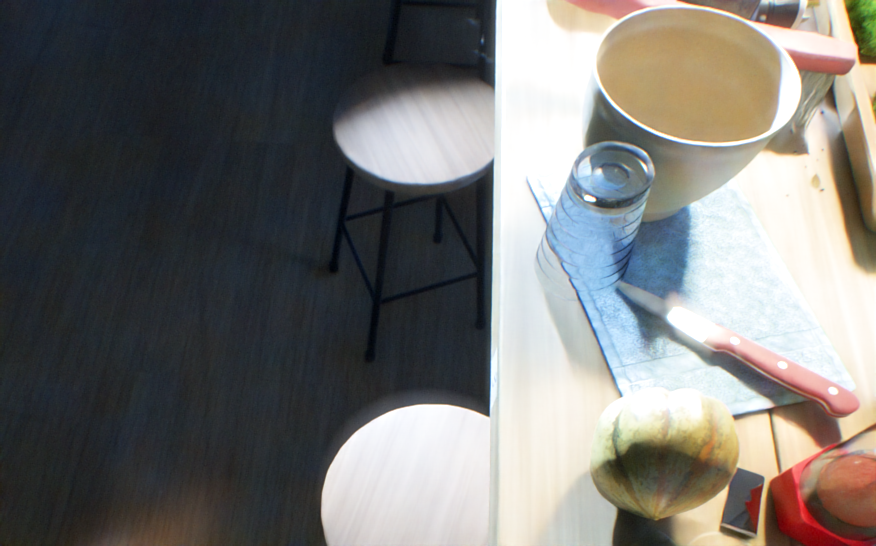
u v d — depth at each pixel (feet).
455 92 3.412
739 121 1.682
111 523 4.122
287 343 4.619
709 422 1.243
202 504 4.165
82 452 4.311
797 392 1.557
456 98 3.395
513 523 1.480
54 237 5.002
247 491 4.196
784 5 1.978
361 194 5.139
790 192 1.845
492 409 1.693
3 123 5.472
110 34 5.886
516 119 1.963
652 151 1.481
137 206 5.113
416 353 4.578
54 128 5.444
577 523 1.479
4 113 5.517
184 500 4.177
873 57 1.999
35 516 4.145
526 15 2.143
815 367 1.612
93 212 5.093
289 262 4.891
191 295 4.784
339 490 2.572
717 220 1.791
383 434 2.663
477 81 3.442
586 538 1.466
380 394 4.456
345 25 5.904
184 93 5.588
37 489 4.215
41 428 4.382
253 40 5.838
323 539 4.070
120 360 4.578
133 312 4.732
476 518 2.523
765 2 1.978
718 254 1.746
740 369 1.610
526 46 2.086
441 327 4.659
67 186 5.198
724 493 1.503
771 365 1.568
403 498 2.557
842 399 1.524
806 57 1.783
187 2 6.046
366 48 5.784
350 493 2.567
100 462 4.283
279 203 5.111
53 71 5.708
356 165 3.239
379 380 4.498
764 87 1.599
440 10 5.971
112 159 5.305
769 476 1.518
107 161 5.297
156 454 4.301
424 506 2.543
